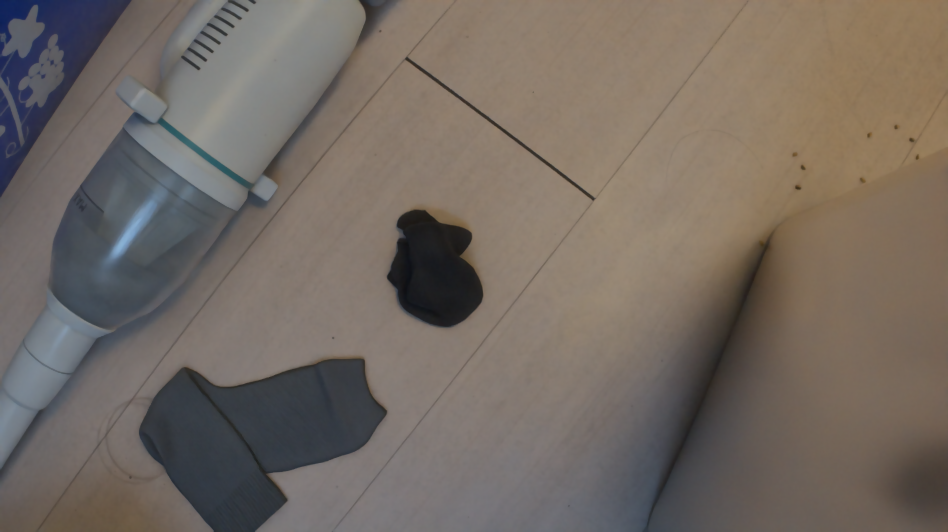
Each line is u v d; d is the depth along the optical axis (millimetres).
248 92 475
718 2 599
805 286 464
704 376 573
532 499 564
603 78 592
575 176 585
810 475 350
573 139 588
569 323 576
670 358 574
